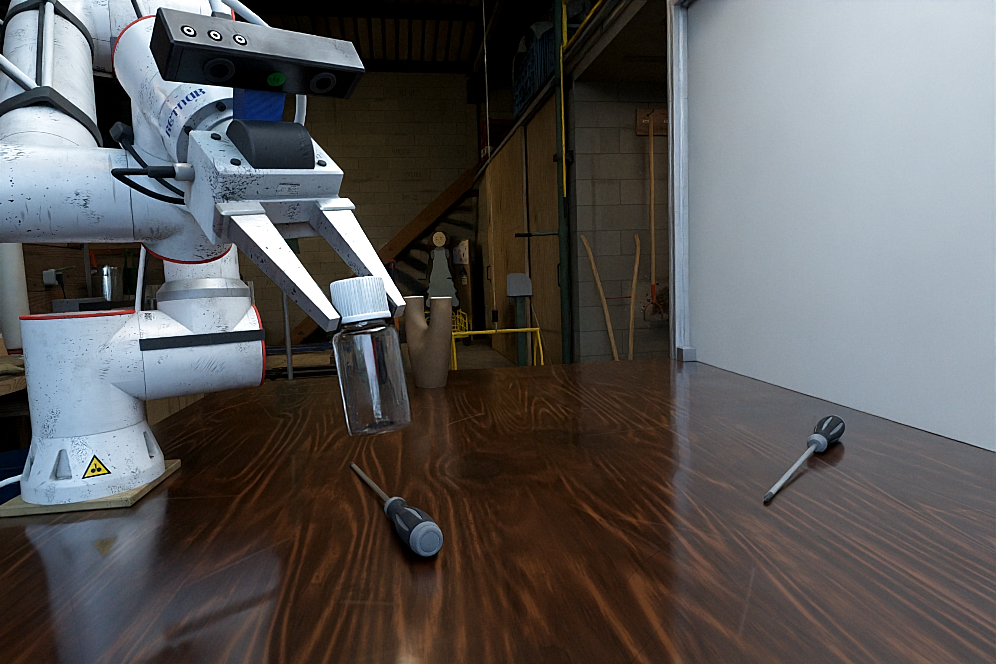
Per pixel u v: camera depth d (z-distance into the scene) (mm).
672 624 407
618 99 4514
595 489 663
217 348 736
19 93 498
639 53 3922
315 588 472
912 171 839
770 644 382
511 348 6956
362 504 645
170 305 728
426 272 9506
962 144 760
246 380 774
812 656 368
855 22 932
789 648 377
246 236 343
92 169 455
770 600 431
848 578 457
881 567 472
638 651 380
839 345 1003
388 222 10196
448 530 571
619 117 4527
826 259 1025
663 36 3649
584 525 570
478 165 10280
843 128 969
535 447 831
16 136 455
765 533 539
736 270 1319
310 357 8232
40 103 492
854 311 965
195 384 738
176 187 474
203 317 730
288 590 471
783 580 458
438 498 654
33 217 440
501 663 373
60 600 469
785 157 1125
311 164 385
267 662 383
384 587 470
